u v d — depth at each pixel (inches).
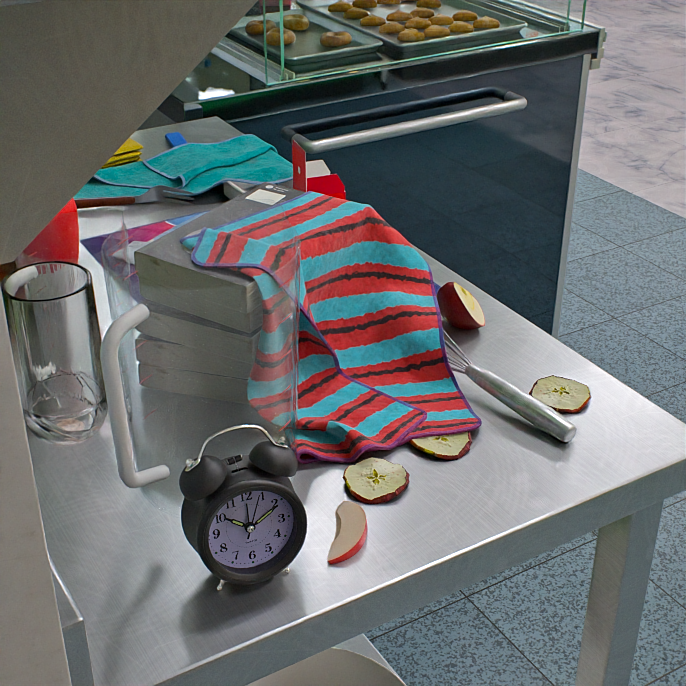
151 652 29.79
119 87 24.25
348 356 42.18
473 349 43.69
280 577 32.33
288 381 36.25
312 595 31.68
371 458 37.08
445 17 83.51
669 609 79.48
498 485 36.12
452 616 78.87
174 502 35.36
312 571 32.56
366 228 42.26
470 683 73.50
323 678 52.98
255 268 37.26
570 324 115.79
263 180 56.66
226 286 37.22
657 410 39.93
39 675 23.95
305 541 33.72
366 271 42.86
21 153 23.76
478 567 33.98
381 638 77.03
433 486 36.08
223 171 59.11
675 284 123.72
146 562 32.90
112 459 37.37
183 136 65.08
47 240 42.84
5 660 23.26
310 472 36.73
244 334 38.22
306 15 85.65
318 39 80.61
